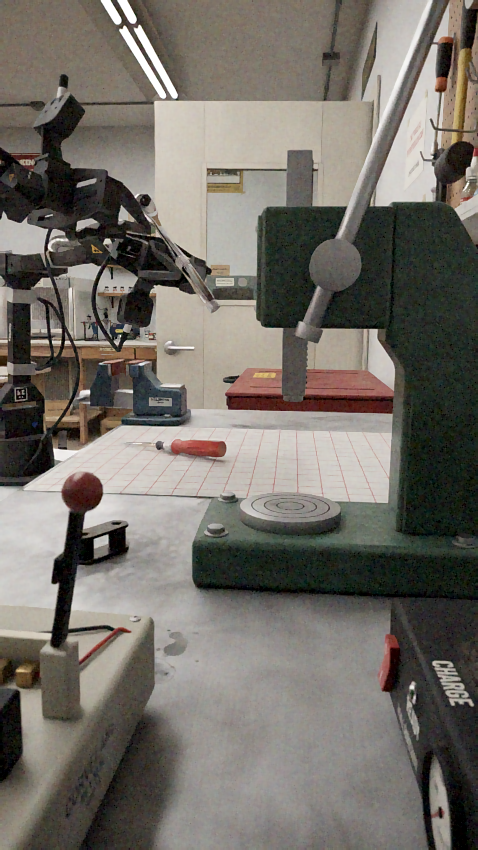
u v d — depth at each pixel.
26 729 0.281
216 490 0.868
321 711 0.392
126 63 4.018
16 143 5.826
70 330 5.859
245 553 0.553
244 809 0.314
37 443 1.311
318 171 2.870
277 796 0.323
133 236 0.923
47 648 0.286
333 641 0.476
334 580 0.550
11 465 1.294
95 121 5.597
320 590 0.554
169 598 0.544
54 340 5.505
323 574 0.550
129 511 0.778
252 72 4.409
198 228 2.932
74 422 5.596
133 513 0.770
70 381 5.993
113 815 0.309
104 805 0.315
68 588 0.280
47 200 0.719
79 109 0.728
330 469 0.993
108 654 0.343
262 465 1.013
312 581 0.552
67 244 5.793
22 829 0.228
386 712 0.392
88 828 0.287
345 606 0.533
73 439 5.771
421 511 0.569
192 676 0.428
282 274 0.540
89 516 0.757
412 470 0.564
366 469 0.996
